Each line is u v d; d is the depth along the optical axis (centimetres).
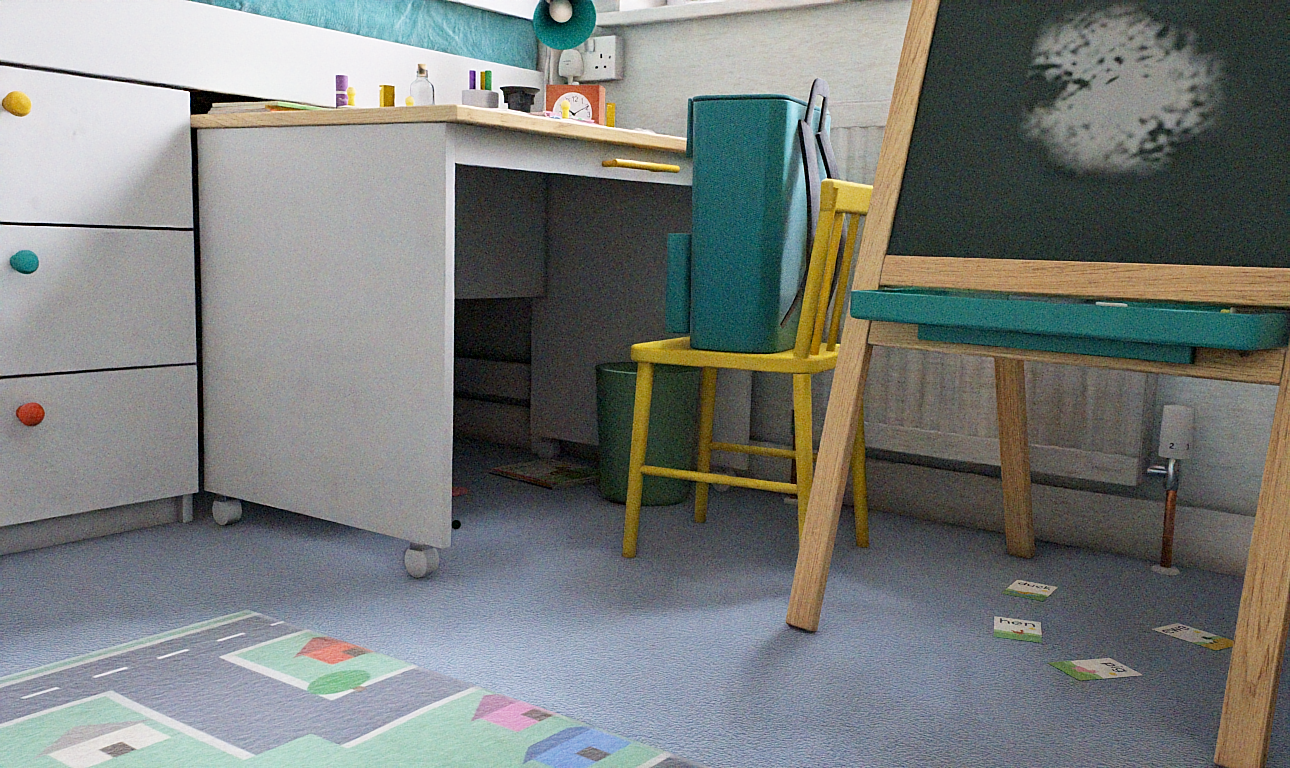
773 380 238.0
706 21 240.5
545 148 178.0
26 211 174.0
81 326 181.9
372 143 170.1
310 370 182.7
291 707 124.6
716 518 214.2
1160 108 135.4
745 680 137.0
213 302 195.8
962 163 151.0
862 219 213.2
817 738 122.2
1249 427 188.4
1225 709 119.7
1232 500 190.7
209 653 138.7
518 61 252.5
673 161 204.1
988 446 202.6
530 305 275.3
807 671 140.5
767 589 172.2
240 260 190.6
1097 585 181.2
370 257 172.5
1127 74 138.7
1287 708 136.3
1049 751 121.7
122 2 182.2
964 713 130.2
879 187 158.0
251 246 188.6
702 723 124.7
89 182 180.7
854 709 129.9
